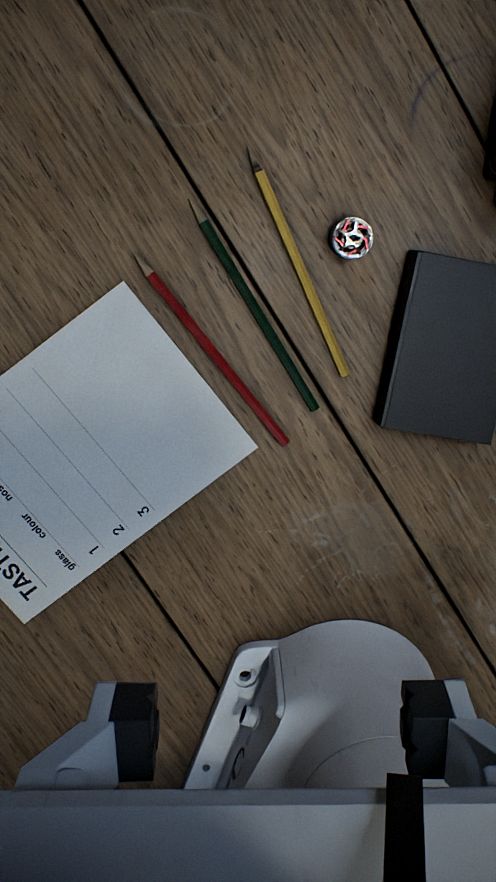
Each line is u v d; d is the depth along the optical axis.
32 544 0.683
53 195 0.637
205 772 0.722
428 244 0.664
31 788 0.199
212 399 0.673
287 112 0.638
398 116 0.645
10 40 0.615
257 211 0.650
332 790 0.188
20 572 0.687
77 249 0.645
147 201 0.642
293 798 0.185
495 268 0.645
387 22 0.632
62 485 0.676
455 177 0.656
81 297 0.652
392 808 0.179
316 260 0.660
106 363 0.661
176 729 0.724
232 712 0.713
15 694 0.707
